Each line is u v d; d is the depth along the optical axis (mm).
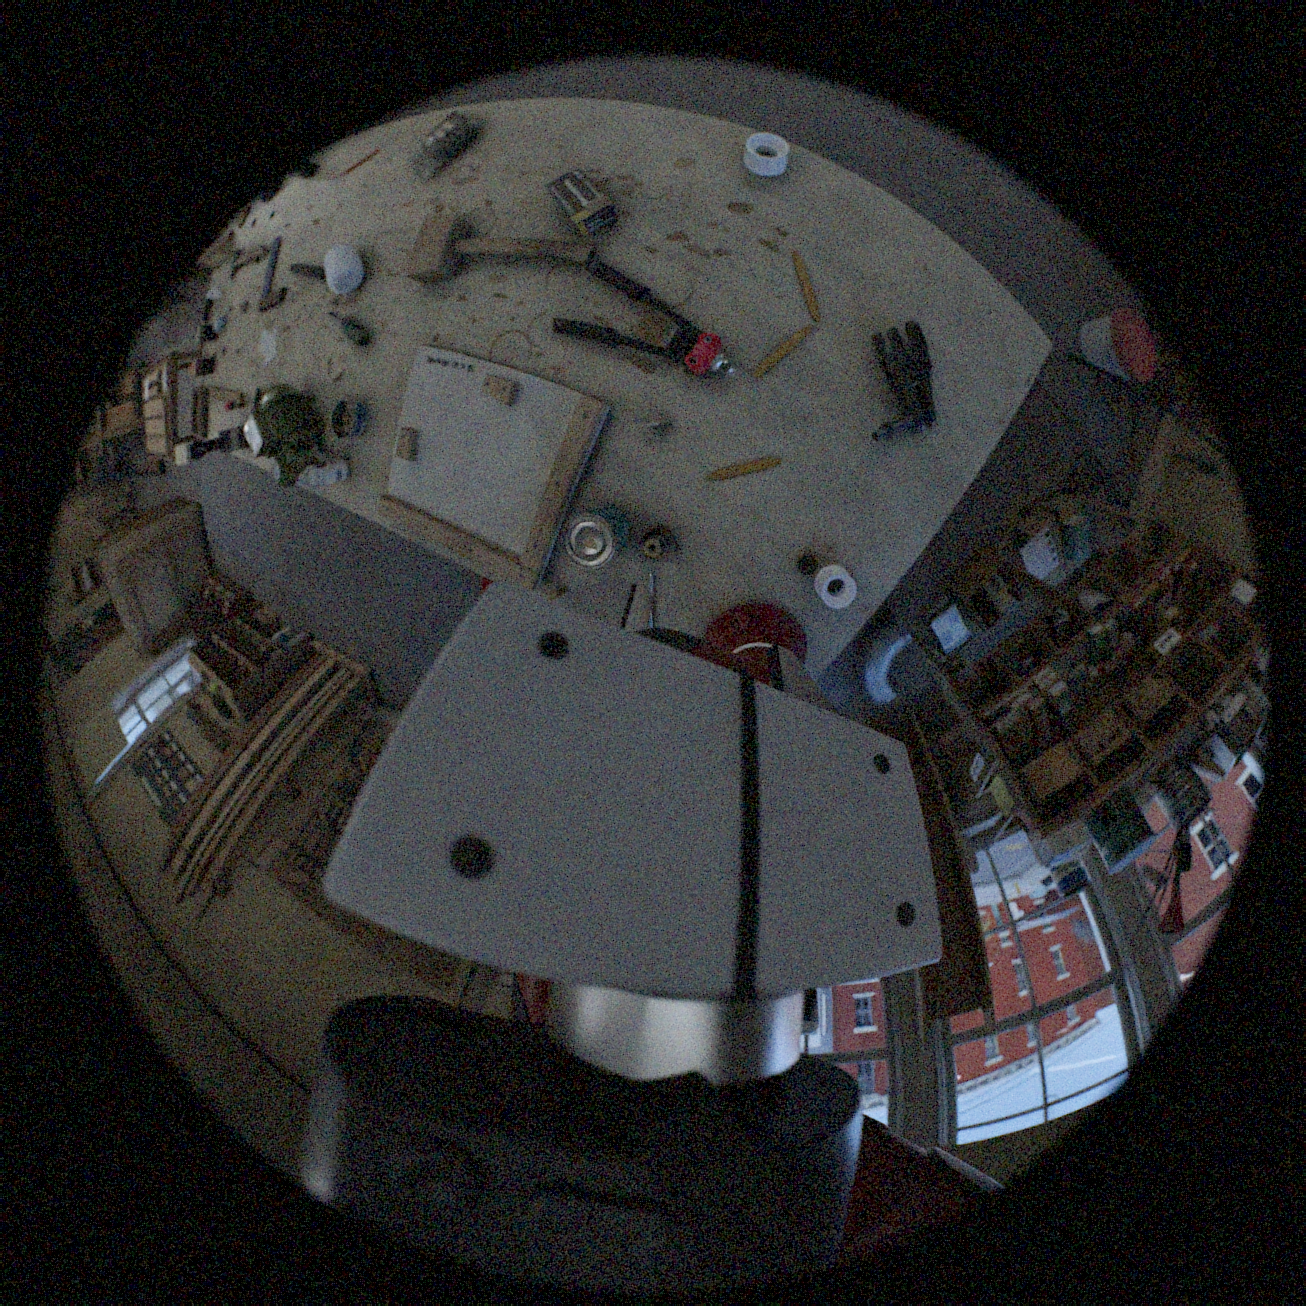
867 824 73
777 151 147
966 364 305
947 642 1351
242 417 468
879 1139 59
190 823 1007
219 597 1849
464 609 1794
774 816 65
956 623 1290
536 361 438
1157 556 472
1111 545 735
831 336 350
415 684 2239
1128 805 357
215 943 717
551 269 337
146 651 1336
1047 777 579
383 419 505
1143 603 477
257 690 1704
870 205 186
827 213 218
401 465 548
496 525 604
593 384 456
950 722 1658
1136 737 398
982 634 1336
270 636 2129
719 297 348
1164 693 335
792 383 409
